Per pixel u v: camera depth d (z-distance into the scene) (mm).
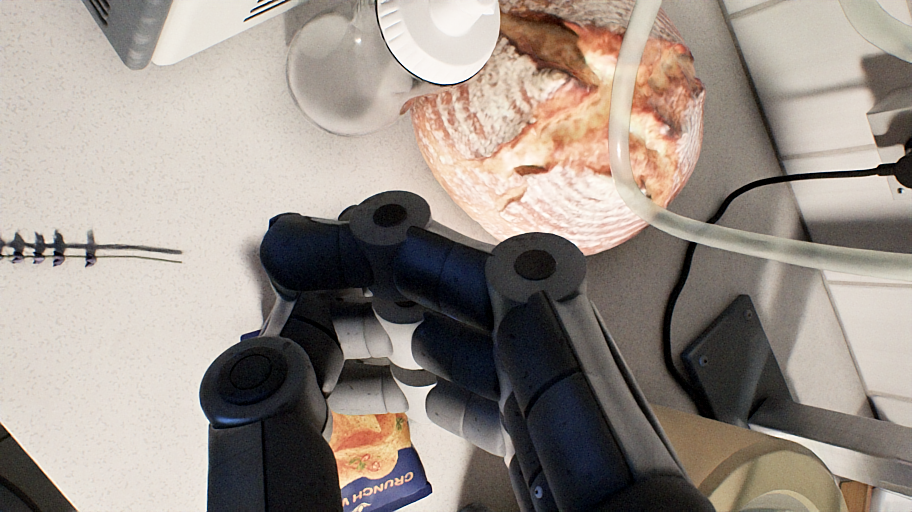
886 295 664
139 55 329
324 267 168
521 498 183
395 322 183
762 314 660
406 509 468
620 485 113
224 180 403
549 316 138
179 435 393
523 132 403
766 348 646
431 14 293
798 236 687
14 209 350
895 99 527
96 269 370
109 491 375
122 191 375
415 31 290
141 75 379
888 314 675
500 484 508
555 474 122
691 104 452
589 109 411
